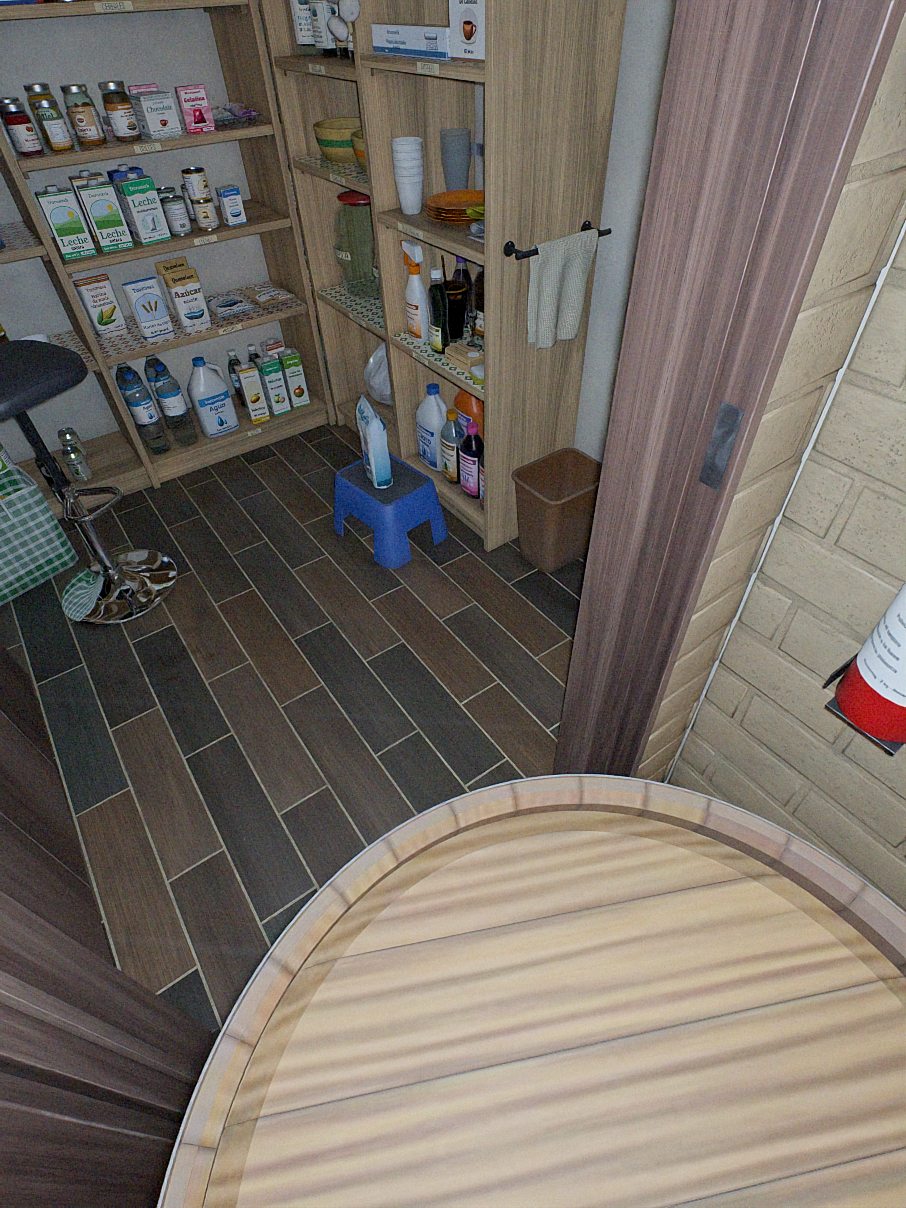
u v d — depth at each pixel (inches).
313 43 71.95
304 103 78.01
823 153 19.37
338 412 106.39
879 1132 16.89
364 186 69.84
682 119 22.41
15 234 75.72
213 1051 17.51
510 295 61.54
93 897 49.85
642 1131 17.07
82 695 69.00
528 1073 18.04
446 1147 16.97
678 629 34.64
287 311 92.81
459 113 69.15
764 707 41.25
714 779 49.19
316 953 20.79
